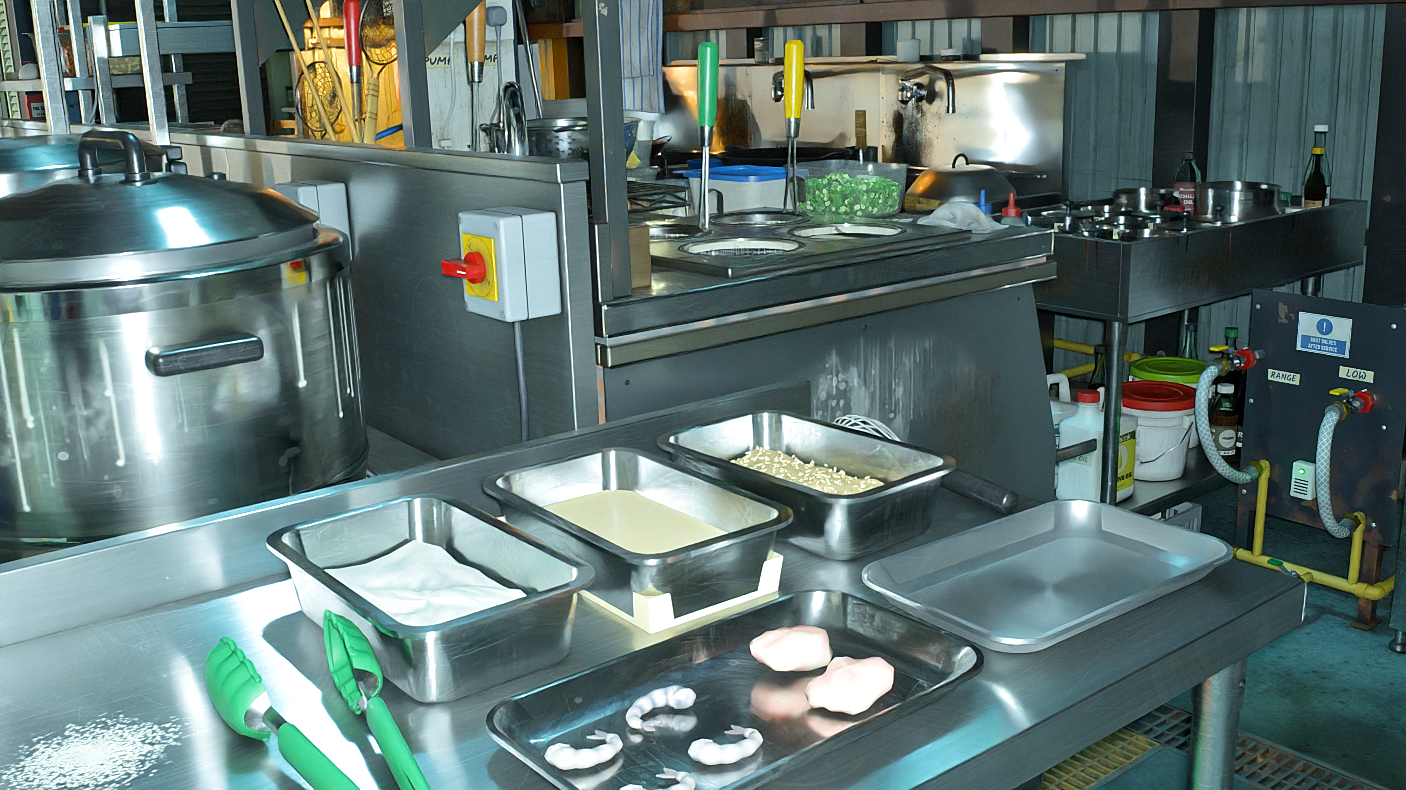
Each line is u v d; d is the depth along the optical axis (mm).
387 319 1673
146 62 2103
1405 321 2667
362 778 796
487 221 1282
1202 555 1065
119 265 1151
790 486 1104
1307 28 3683
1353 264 3302
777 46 5437
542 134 1965
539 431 1411
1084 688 878
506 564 1020
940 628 977
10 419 1138
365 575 1040
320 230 1395
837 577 1078
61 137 1722
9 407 1135
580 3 10461
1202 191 3176
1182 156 3562
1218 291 2921
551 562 969
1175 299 2818
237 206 1251
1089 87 4286
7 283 1122
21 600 992
